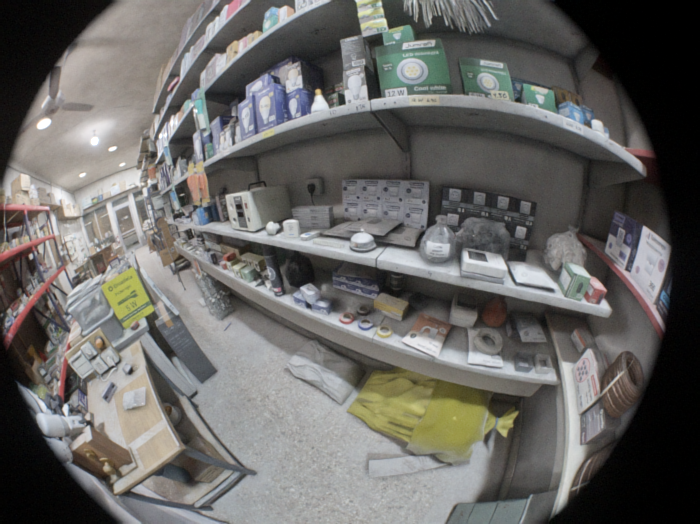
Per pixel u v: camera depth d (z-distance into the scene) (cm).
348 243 67.5
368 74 35.7
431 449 54.7
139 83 102.4
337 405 112.3
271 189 91.7
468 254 45.0
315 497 52.0
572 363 25.7
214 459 42.8
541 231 47.7
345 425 97.9
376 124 62.6
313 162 95.4
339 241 69.8
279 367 144.5
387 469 64.2
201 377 121.7
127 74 67.2
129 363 55.0
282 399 117.4
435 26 28.7
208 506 29.7
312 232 76.0
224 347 162.6
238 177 136.0
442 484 46.6
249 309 216.8
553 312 50.9
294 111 53.9
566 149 26.5
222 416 98.5
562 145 25.7
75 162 132.0
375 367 138.5
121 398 36.0
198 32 50.6
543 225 46.3
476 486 35.3
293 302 94.6
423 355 59.9
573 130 11.5
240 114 61.4
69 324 88.9
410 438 65.5
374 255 57.4
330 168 91.8
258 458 73.8
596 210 24.9
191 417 78.0
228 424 93.5
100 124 113.3
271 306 109.7
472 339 57.6
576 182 29.3
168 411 71.2
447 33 30.3
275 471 66.8
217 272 144.9
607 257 16.1
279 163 108.0
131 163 419.5
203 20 40.0
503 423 50.3
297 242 72.6
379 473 62.6
